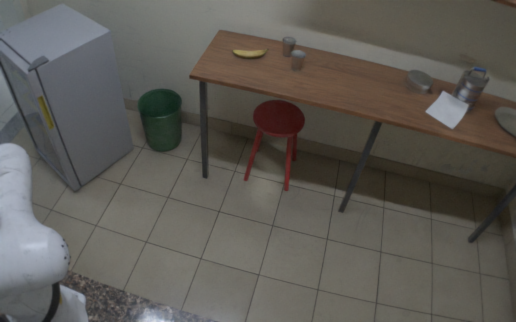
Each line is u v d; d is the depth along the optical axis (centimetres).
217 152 241.4
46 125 172.0
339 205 221.0
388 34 176.6
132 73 237.5
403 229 212.4
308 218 213.7
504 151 152.9
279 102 208.6
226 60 178.5
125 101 256.3
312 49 190.4
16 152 74.9
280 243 202.0
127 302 91.0
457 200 228.9
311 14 180.2
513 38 157.8
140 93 248.6
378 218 216.6
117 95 201.0
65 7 189.0
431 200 227.7
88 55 171.3
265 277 188.5
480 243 208.2
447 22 163.2
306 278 189.5
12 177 69.3
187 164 233.3
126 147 229.5
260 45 189.2
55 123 177.7
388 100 167.9
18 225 60.7
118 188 217.5
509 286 189.7
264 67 176.8
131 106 258.4
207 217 209.5
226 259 193.6
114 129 212.8
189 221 206.9
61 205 206.1
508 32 156.6
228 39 190.9
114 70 189.8
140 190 217.8
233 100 233.0
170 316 89.8
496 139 157.1
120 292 92.6
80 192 213.2
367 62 187.0
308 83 171.2
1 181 67.2
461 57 173.3
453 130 158.3
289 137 198.0
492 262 199.8
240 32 197.6
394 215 218.6
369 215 217.6
